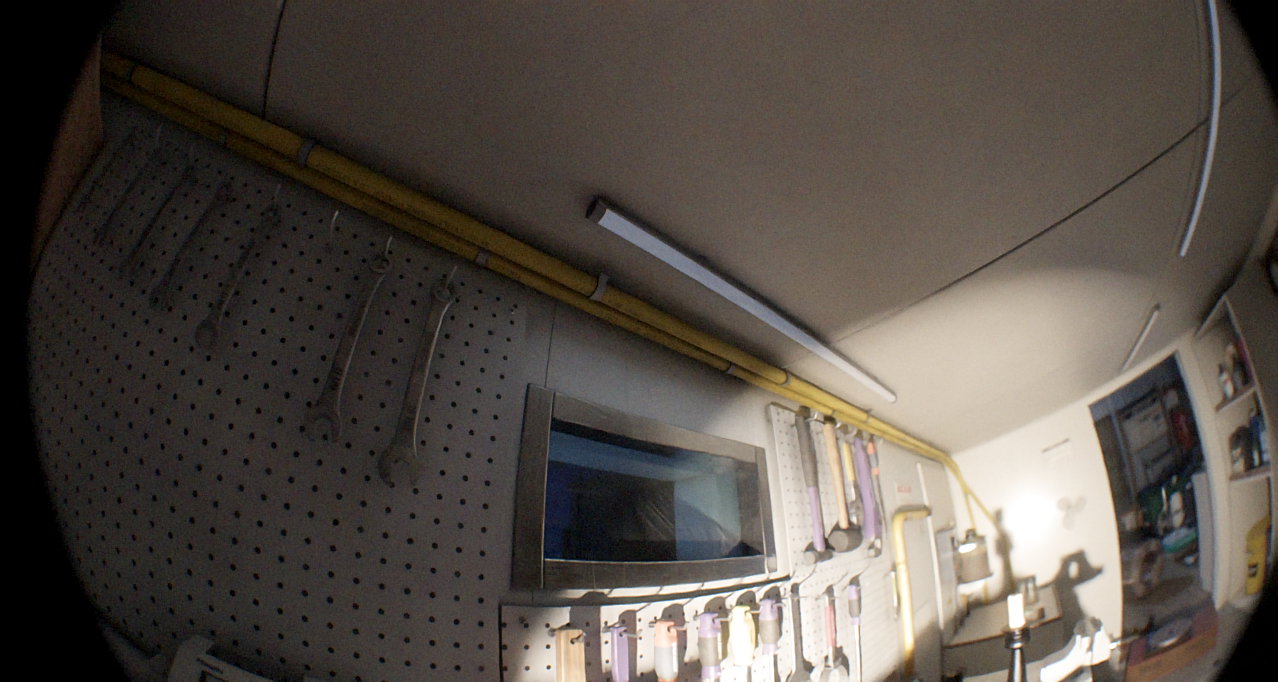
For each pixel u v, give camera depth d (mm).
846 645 666
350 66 271
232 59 187
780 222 516
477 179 430
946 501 1764
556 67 327
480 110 355
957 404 1221
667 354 706
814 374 912
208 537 143
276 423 244
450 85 323
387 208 403
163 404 146
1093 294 658
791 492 759
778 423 831
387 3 228
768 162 435
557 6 273
